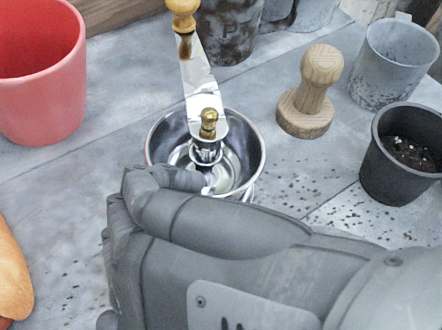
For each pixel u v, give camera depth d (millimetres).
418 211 392
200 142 329
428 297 88
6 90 314
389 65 408
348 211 385
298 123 415
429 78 498
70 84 347
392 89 428
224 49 455
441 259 96
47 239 344
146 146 335
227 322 120
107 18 482
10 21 380
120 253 143
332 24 539
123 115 424
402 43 458
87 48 474
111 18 486
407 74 411
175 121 366
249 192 364
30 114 345
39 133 372
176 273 130
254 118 438
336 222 377
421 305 87
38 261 333
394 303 90
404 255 105
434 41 428
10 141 394
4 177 372
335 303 103
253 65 483
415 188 357
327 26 536
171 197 137
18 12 377
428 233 379
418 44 446
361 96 452
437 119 374
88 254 340
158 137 357
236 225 126
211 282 124
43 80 319
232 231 125
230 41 448
